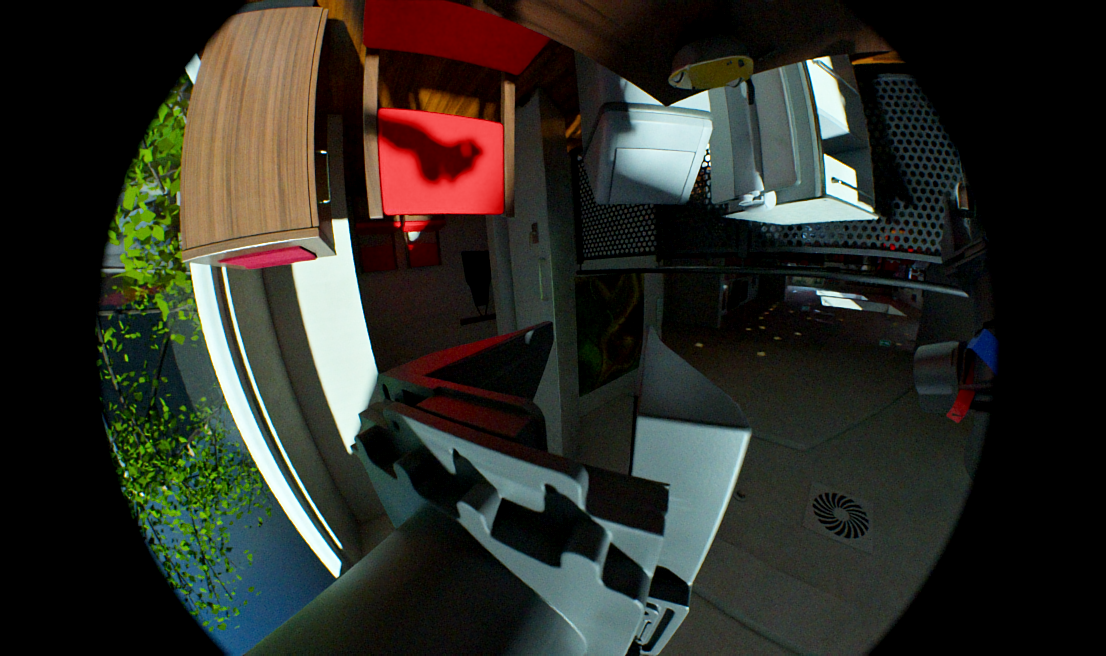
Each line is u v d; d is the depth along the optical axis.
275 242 0.510
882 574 0.598
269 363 0.938
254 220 0.467
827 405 2.160
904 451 1.275
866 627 0.410
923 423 1.425
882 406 1.882
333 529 1.032
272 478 0.781
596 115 0.653
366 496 1.500
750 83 0.253
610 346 2.791
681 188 0.759
